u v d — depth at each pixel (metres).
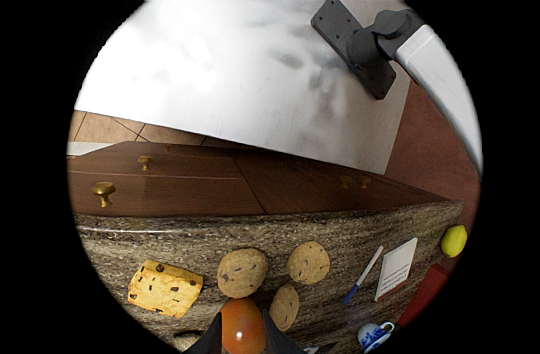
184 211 0.261
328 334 0.366
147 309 0.208
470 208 0.437
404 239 0.365
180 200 0.293
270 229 0.240
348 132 0.337
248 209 0.297
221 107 0.254
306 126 0.305
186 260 0.211
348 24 0.276
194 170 0.474
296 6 0.252
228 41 0.235
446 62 0.134
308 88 0.290
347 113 0.326
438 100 0.140
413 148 0.638
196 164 0.538
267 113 0.278
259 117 0.275
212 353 0.086
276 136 0.291
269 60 0.260
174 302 0.199
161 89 0.223
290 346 0.088
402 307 0.485
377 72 0.316
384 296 0.390
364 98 0.331
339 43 0.279
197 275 0.218
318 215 0.286
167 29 0.207
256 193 0.371
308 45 0.273
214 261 0.224
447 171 0.520
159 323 0.218
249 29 0.240
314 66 0.285
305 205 0.344
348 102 0.322
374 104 0.343
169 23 0.205
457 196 0.484
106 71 0.193
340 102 0.316
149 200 0.275
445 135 0.529
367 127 0.350
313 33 0.271
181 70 0.225
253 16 0.237
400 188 0.606
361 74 0.306
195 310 0.232
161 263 0.199
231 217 0.245
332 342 0.387
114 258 0.180
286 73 0.273
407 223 0.353
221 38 0.232
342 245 0.296
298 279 0.246
